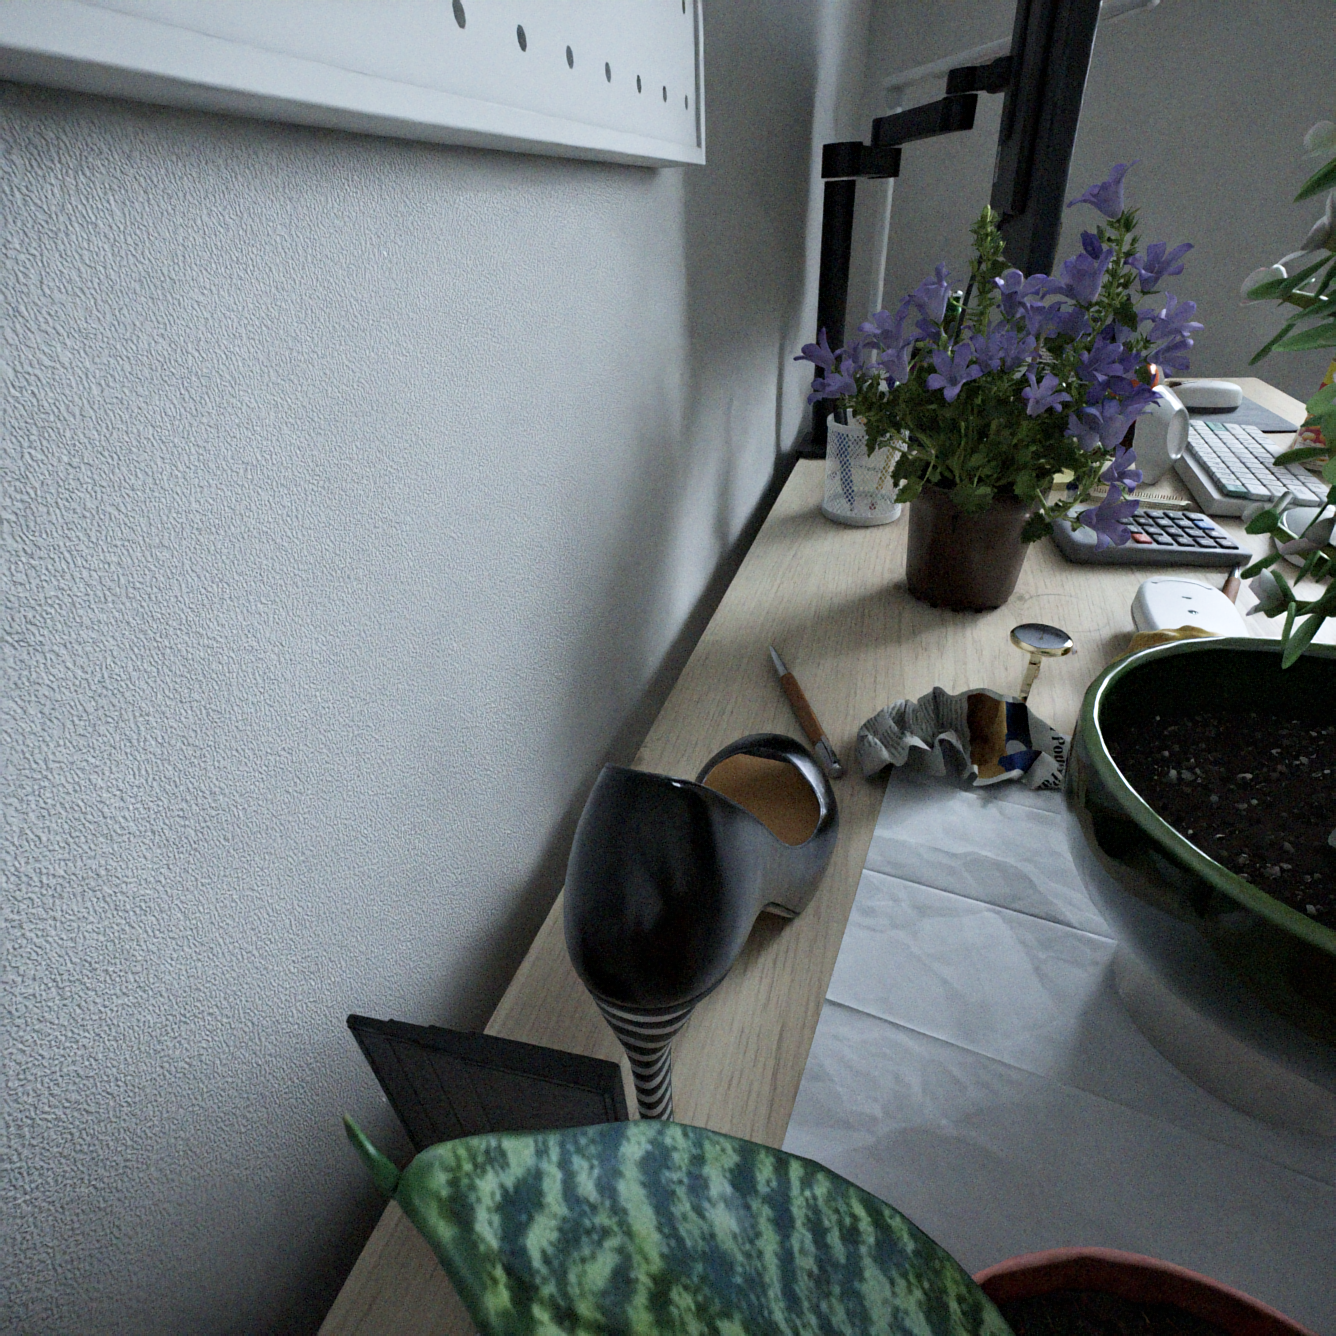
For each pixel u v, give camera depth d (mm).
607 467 411
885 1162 240
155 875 176
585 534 394
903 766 409
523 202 293
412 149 229
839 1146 245
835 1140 246
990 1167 237
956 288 1433
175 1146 192
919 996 290
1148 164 1254
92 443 150
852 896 334
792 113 761
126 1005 173
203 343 170
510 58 231
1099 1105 252
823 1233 106
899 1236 112
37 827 150
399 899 272
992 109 1276
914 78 1008
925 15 1240
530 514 332
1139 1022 272
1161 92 1205
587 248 352
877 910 327
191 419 170
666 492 518
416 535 255
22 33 110
